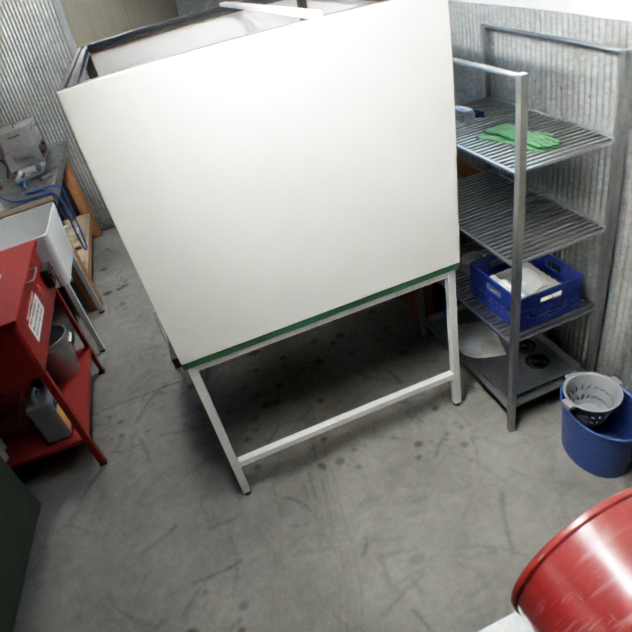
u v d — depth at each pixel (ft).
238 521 7.286
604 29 5.260
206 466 8.175
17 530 7.283
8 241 11.077
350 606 6.082
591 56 5.595
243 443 8.401
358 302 6.419
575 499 6.576
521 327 6.796
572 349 7.945
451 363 7.685
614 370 7.175
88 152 4.546
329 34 4.708
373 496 7.191
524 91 4.812
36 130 13.377
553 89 6.377
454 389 7.945
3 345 7.009
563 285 6.632
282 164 5.183
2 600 6.445
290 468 7.831
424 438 7.801
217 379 9.782
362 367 9.280
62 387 9.407
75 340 11.802
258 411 8.906
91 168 4.621
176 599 6.535
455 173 5.911
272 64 4.681
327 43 4.743
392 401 7.612
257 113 4.857
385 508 7.013
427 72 5.196
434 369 8.904
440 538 6.537
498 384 7.789
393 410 8.347
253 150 5.018
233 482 7.831
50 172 12.209
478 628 5.598
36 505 7.973
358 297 6.354
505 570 6.055
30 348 7.212
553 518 6.440
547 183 7.151
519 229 5.656
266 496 7.523
